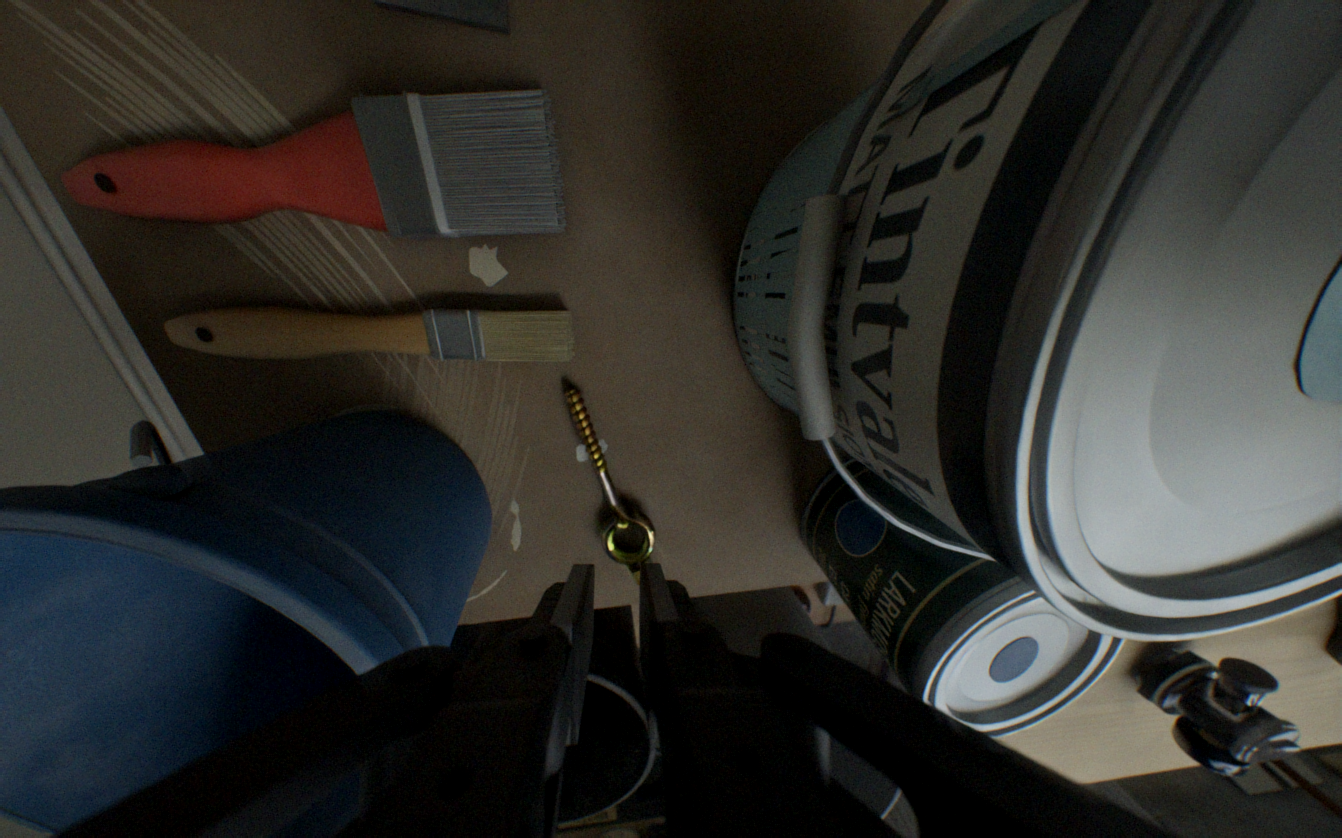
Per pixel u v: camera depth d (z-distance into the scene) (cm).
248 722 16.7
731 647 35.6
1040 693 16.9
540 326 18.4
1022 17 6.1
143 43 14.2
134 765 14.0
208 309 17.0
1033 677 16.4
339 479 13.7
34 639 12.4
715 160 17.3
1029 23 5.9
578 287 18.9
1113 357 5.9
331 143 14.7
